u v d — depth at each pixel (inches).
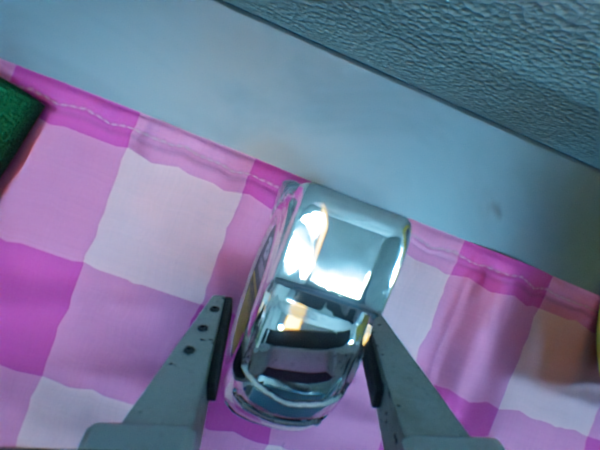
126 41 5.90
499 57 7.04
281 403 3.97
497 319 6.58
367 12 7.22
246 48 6.11
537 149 6.77
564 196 6.88
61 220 5.93
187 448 2.98
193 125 6.09
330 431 6.65
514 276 6.55
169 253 6.15
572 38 5.84
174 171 6.08
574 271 7.00
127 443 2.95
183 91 6.04
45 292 5.98
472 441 3.20
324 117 6.31
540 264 6.92
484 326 6.60
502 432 7.01
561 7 5.32
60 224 5.94
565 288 6.97
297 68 6.22
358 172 6.44
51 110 5.81
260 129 6.21
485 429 6.93
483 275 6.64
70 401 6.12
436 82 8.96
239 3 8.81
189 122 6.08
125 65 5.92
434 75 8.66
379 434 6.75
